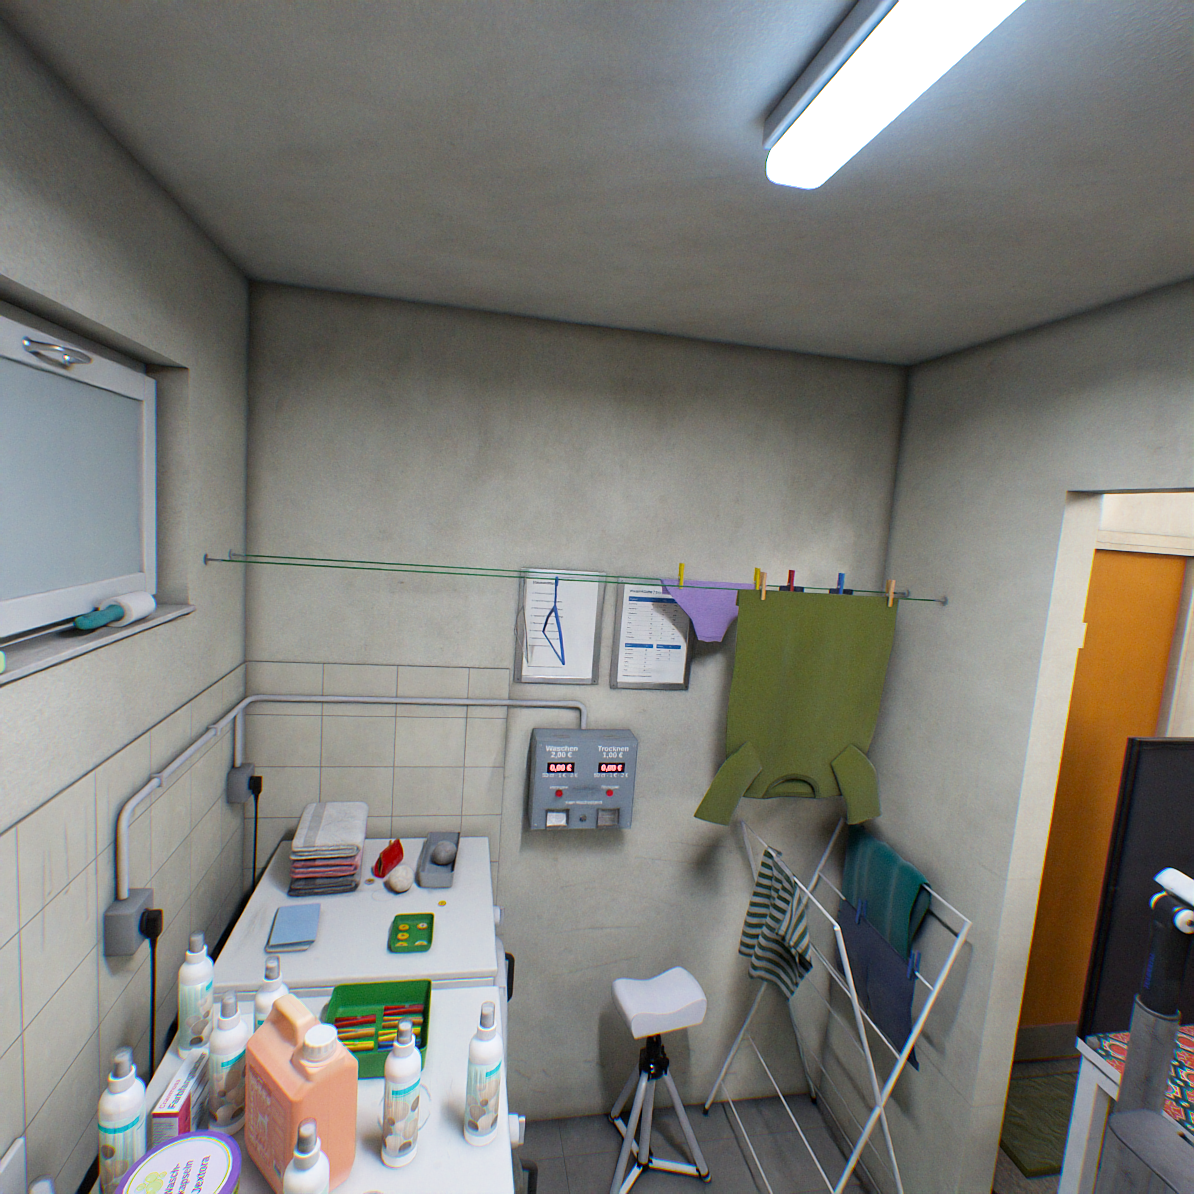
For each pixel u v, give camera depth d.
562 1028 2.216
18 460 0.980
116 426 1.249
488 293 1.722
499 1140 1.059
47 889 0.989
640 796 2.160
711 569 2.106
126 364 1.314
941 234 1.201
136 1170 0.859
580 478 1.992
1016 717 1.666
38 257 0.906
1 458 0.944
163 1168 0.864
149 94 0.953
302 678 1.911
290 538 1.862
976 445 1.842
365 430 1.862
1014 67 0.770
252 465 1.820
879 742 2.196
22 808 0.931
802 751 1.906
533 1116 2.238
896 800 2.098
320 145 1.057
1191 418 1.298
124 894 1.190
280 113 0.976
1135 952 1.673
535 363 1.925
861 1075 2.201
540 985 2.181
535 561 1.998
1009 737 1.684
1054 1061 2.671
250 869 1.953
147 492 1.357
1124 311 1.443
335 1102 0.941
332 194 1.225
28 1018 0.959
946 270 1.358
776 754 1.899
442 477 1.917
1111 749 2.524
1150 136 0.877
